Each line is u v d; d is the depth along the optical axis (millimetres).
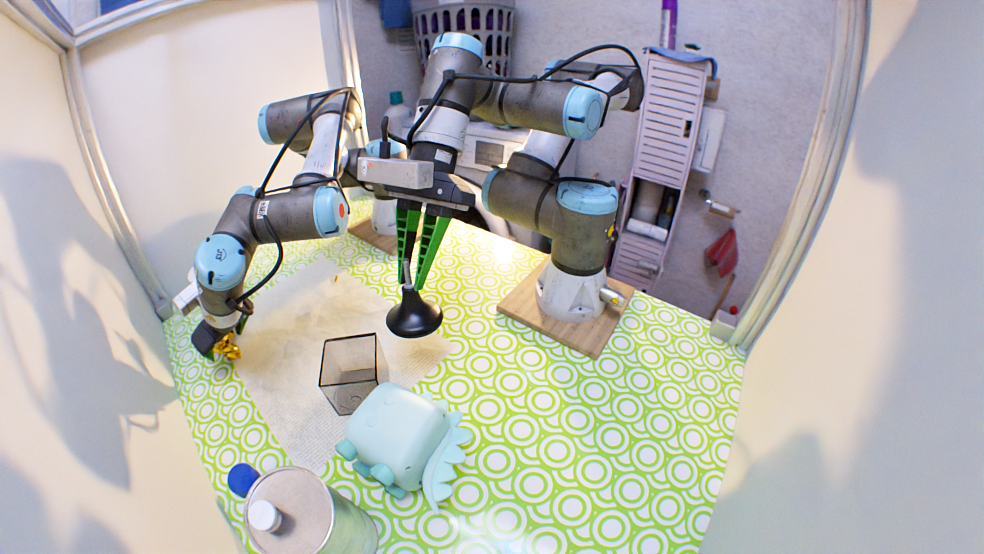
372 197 961
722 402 379
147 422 230
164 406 307
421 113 333
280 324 543
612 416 392
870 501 59
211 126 556
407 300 394
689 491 288
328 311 571
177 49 409
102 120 331
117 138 376
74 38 182
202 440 338
